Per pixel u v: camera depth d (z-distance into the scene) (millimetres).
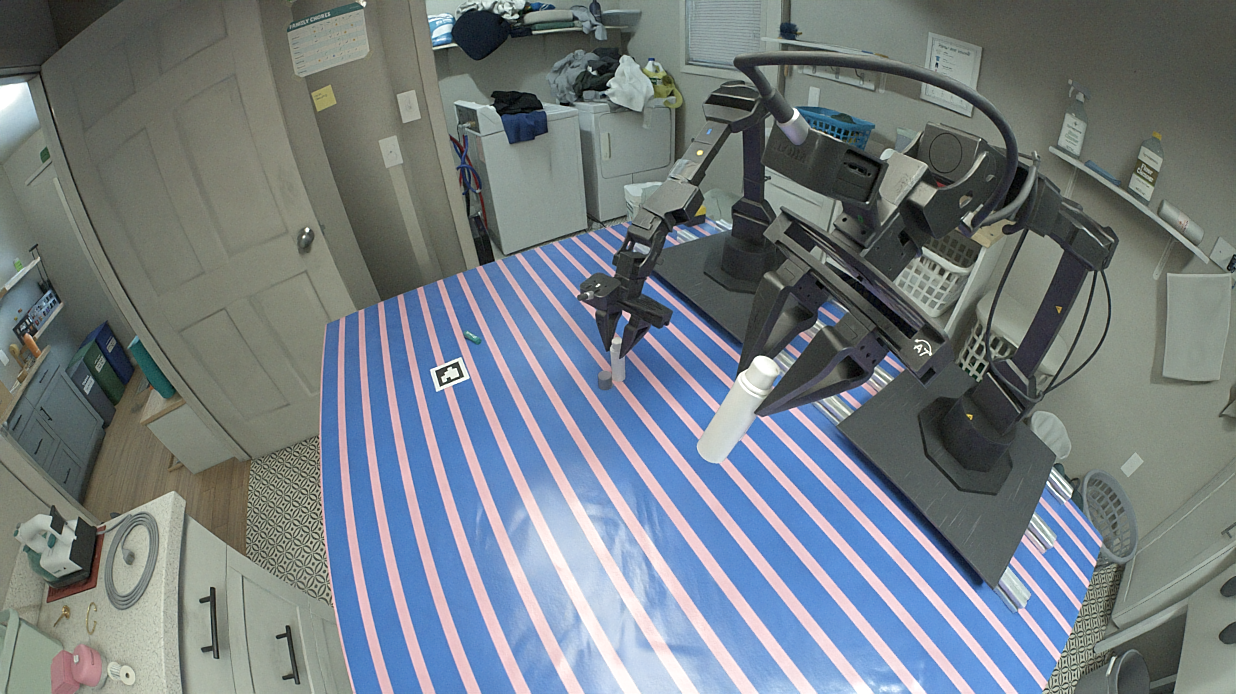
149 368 1114
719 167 2714
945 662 323
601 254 1102
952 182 177
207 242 966
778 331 270
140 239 788
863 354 203
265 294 1199
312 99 1031
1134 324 670
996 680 270
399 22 1021
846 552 478
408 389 762
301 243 1121
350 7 897
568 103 2700
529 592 478
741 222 866
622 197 3006
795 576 466
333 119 1116
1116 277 717
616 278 600
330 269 1284
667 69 2700
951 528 436
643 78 2424
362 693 354
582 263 1071
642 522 548
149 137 640
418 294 1017
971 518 438
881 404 621
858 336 196
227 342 1195
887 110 1456
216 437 1448
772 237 267
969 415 484
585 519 556
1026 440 510
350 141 1198
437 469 625
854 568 458
